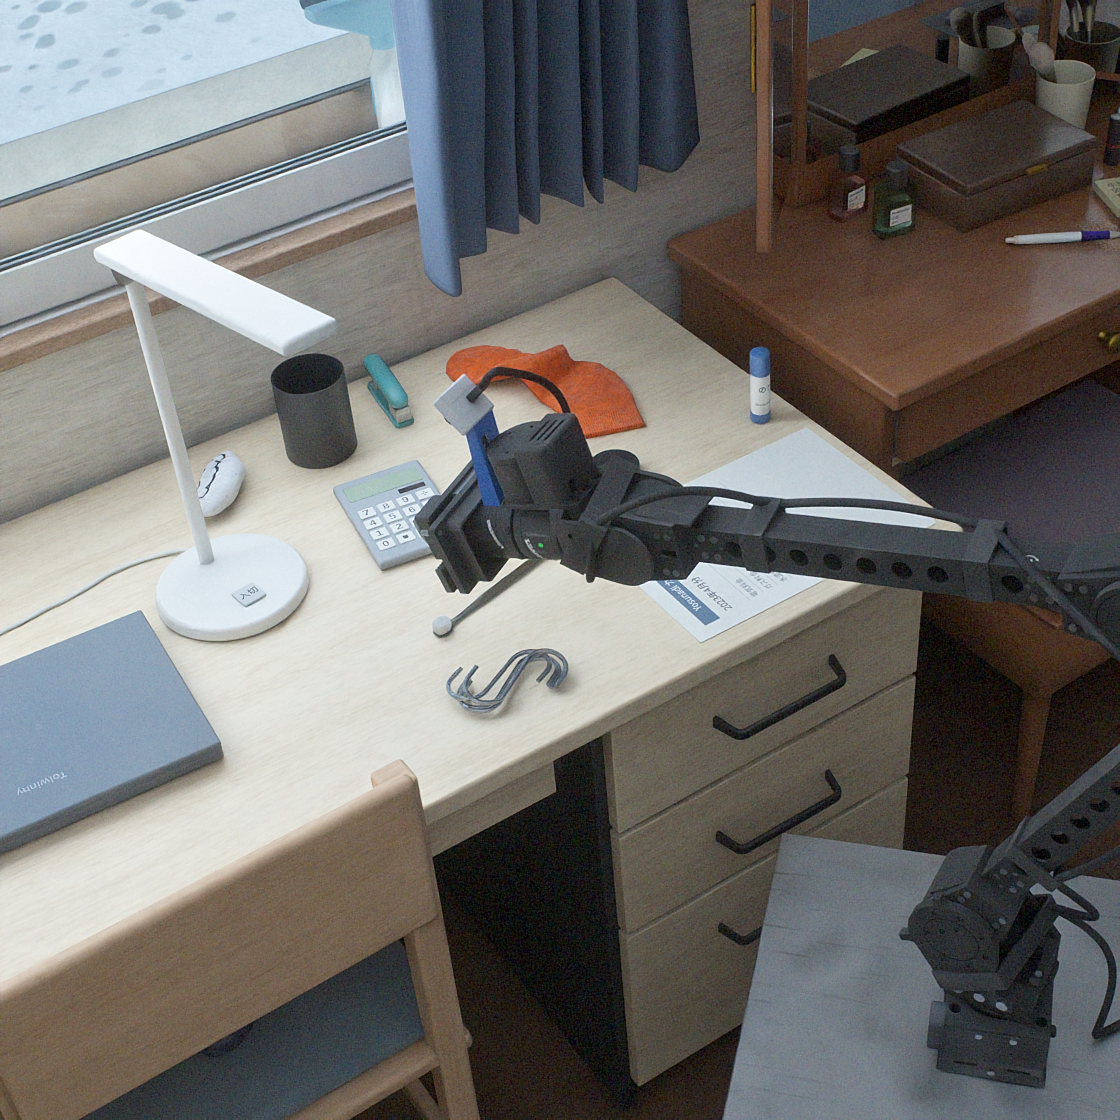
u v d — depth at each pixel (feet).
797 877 5.521
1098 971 5.173
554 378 6.668
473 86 6.038
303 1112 5.485
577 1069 7.148
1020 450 7.686
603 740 5.655
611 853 6.027
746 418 6.454
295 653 5.660
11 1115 4.624
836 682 5.921
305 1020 5.627
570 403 6.555
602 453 6.273
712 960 6.635
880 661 6.207
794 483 6.135
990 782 8.155
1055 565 3.910
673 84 6.575
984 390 6.776
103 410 6.337
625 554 4.450
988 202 7.176
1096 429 7.761
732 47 7.057
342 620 5.766
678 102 6.651
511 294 7.093
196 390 6.509
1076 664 7.357
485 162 6.425
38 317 6.084
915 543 4.109
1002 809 8.027
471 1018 7.374
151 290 6.177
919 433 6.692
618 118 6.586
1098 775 4.223
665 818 5.984
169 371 6.403
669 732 5.744
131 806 5.202
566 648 5.585
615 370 6.754
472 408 4.627
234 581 5.876
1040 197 7.317
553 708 5.384
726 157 7.343
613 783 5.734
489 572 4.863
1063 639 7.183
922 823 7.998
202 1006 4.733
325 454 6.370
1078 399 7.939
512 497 4.616
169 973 4.594
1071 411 7.875
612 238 7.232
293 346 4.470
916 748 8.351
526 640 5.627
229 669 5.626
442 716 5.393
